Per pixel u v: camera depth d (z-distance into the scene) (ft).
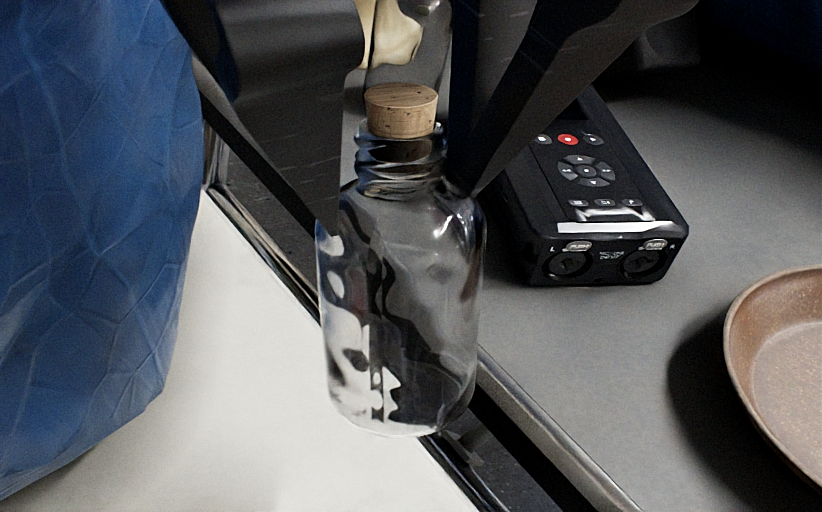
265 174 1.586
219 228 1.309
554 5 0.504
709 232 1.330
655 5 0.475
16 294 0.659
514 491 3.590
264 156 1.386
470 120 0.611
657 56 1.514
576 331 1.113
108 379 0.806
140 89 0.833
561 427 0.985
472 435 1.591
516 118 0.564
